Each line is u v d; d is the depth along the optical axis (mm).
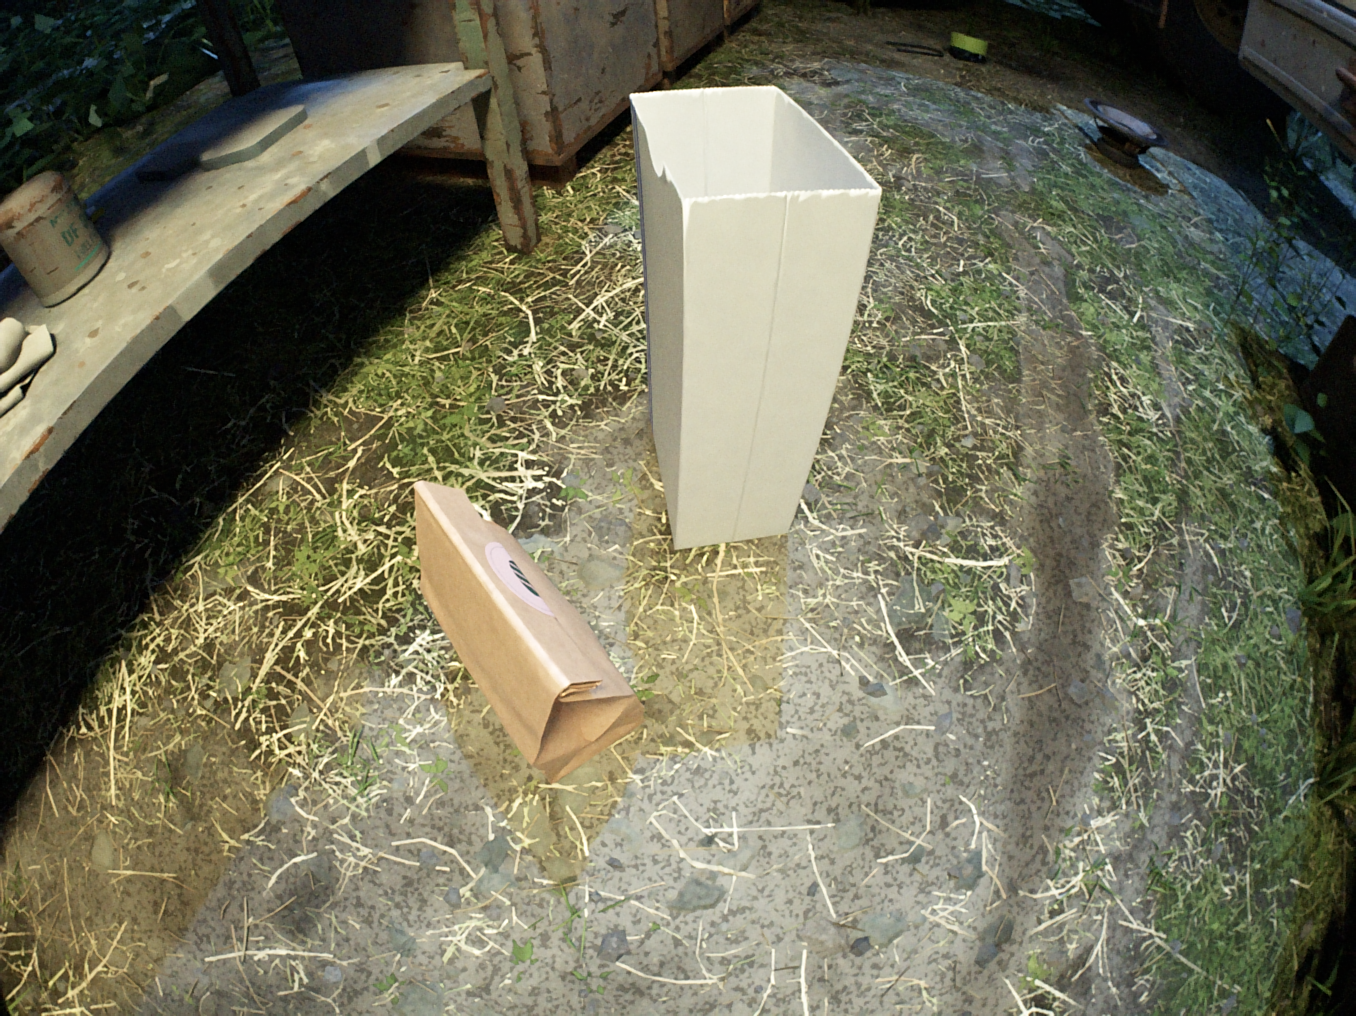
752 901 331
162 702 493
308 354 789
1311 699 216
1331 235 661
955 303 667
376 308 828
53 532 663
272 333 839
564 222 893
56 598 591
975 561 458
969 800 334
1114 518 440
